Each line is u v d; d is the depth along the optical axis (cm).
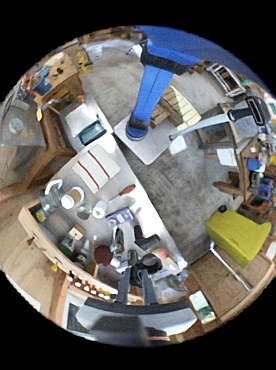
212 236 166.6
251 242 65.6
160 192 141.4
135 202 43.5
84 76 78.5
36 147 22.9
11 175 16.6
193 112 78.2
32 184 37.2
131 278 16.5
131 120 56.8
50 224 39.7
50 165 55.7
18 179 23.6
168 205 148.0
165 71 14.1
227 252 121.6
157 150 101.3
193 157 137.1
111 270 52.7
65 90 33.2
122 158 38.7
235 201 179.4
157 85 20.1
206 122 41.4
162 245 51.9
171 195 145.0
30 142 18.5
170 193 144.1
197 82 103.9
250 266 69.7
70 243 30.9
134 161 127.1
